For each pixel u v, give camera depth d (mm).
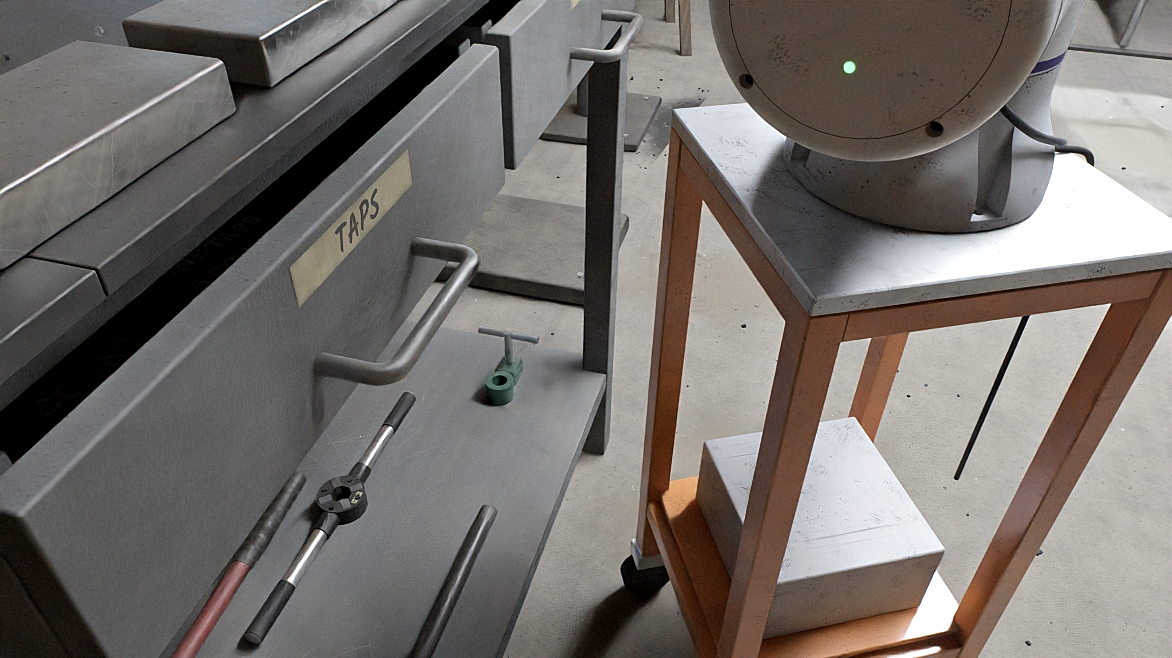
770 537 682
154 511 281
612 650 1110
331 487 1057
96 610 263
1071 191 646
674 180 773
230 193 265
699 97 2553
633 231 1938
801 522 880
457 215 499
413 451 1140
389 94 521
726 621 790
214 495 312
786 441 611
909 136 392
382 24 369
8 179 213
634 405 1480
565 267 1727
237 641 915
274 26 307
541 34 592
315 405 374
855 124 403
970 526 1282
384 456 1132
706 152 687
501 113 541
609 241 1126
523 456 1137
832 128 410
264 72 306
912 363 1583
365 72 333
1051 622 1149
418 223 446
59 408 325
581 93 2333
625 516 1283
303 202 362
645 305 1713
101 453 253
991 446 1416
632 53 2835
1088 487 1348
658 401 941
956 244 582
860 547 856
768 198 629
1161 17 3237
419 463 1124
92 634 264
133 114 248
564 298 1698
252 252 331
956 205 579
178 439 286
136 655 285
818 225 599
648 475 1019
